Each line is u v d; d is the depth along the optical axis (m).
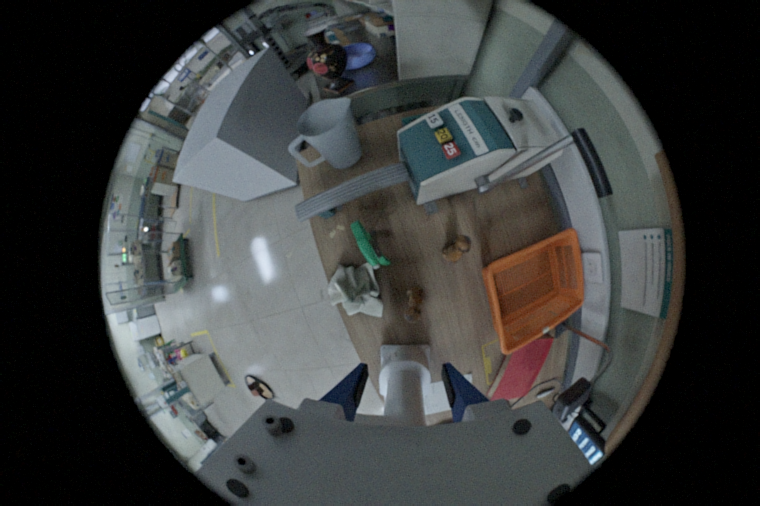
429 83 0.500
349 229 0.446
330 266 0.453
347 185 0.355
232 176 0.788
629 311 0.153
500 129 0.217
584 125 0.166
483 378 0.435
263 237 1.380
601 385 0.196
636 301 0.127
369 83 0.461
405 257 0.438
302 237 1.349
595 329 0.271
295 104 0.989
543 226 0.405
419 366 0.370
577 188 0.273
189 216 1.500
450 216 0.427
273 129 0.820
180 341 1.708
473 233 0.424
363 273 0.421
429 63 0.371
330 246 0.451
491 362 0.432
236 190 0.993
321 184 0.447
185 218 1.515
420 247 0.435
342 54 0.298
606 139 0.122
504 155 0.228
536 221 0.407
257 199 1.374
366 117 0.930
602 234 0.231
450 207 0.426
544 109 0.240
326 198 0.360
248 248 1.399
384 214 0.438
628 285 0.162
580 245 0.322
